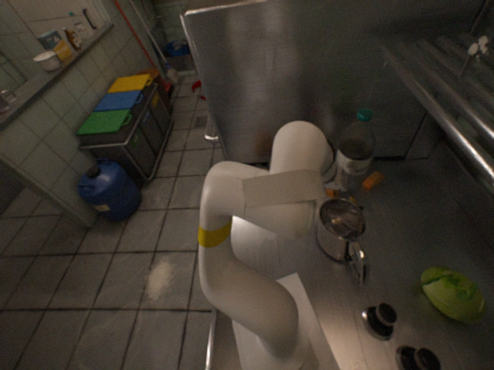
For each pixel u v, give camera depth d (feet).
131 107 6.245
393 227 2.343
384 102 2.318
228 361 1.897
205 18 1.890
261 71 2.171
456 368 1.708
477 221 2.226
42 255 6.001
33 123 4.989
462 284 1.820
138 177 6.962
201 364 4.102
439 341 1.800
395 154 2.794
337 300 2.030
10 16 7.909
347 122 2.517
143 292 4.988
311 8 1.793
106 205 5.681
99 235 6.069
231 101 2.429
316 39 1.944
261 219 1.076
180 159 7.385
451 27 1.840
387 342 1.830
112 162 5.970
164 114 8.179
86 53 6.535
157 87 8.218
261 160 3.049
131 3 8.633
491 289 1.951
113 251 5.709
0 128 4.395
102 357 4.421
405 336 1.838
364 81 2.177
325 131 2.626
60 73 5.650
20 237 6.479
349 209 2.167
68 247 6.008
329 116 2.478
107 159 5.782
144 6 9.805
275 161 1.107
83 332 4.732
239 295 1.327
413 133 2.560
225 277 1.389
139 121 6.612
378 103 2.330
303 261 2.259
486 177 0.991
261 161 3.063
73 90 6.000
